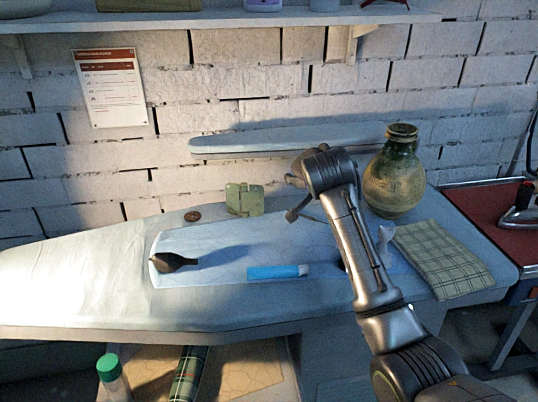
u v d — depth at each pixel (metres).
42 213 1.195
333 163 0.579
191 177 1.225
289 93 1.135
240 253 0.890
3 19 0.770
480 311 1.892
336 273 0.837
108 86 1.021
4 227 1.195
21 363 1.520
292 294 0.785
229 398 0.980
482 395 0.393
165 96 1.071
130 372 1.039
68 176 1.144
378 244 0.825
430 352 0.484
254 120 1.161
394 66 1.152
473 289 0.805
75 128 1.071
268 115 1.161
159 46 0.998
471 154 1.398
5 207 1.158
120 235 0.943
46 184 1.144
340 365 1.094
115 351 1.093
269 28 1.026
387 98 1.207
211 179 1.244
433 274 0.814
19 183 1.126
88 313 0.741
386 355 0.497
